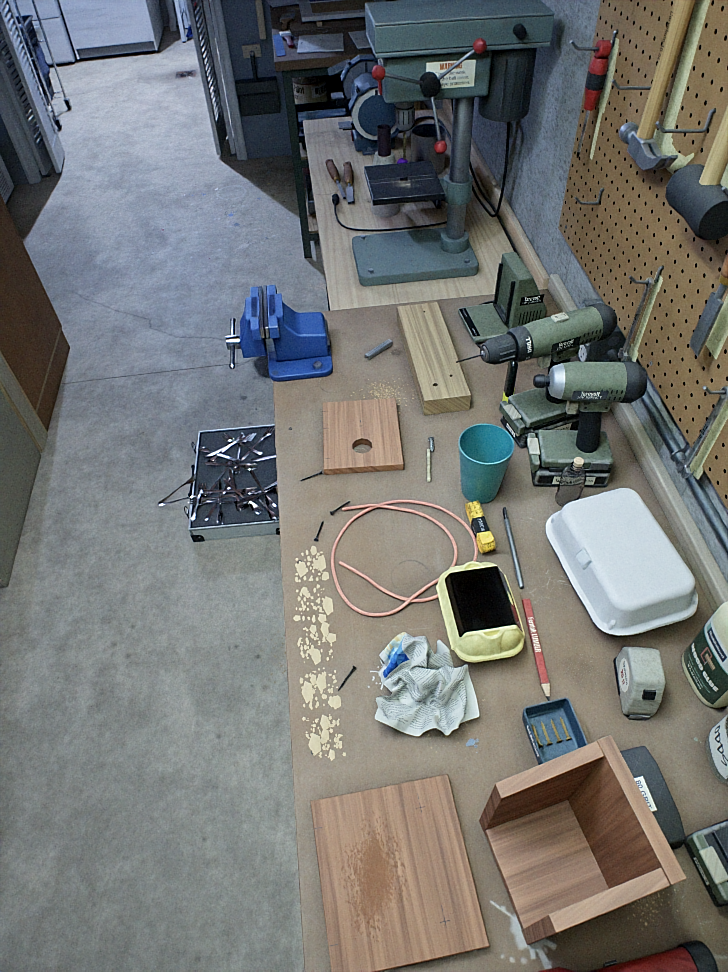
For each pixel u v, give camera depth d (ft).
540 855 2.448
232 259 10.694
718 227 2.508
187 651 6.306
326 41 8.694
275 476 7.387
